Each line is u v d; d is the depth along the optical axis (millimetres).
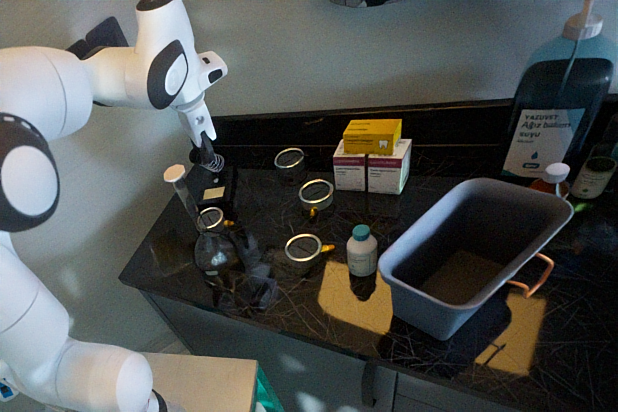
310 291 725
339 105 834
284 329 707
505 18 585
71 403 577
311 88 835
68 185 1085
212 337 1050
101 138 1030
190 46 668
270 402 993
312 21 725
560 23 557
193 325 1049
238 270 827
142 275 949
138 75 625
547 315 542
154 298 1029
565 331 524
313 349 760
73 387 561
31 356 493
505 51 618
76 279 1322
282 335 783
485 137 716
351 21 693
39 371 563
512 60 622
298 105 886
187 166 1182
